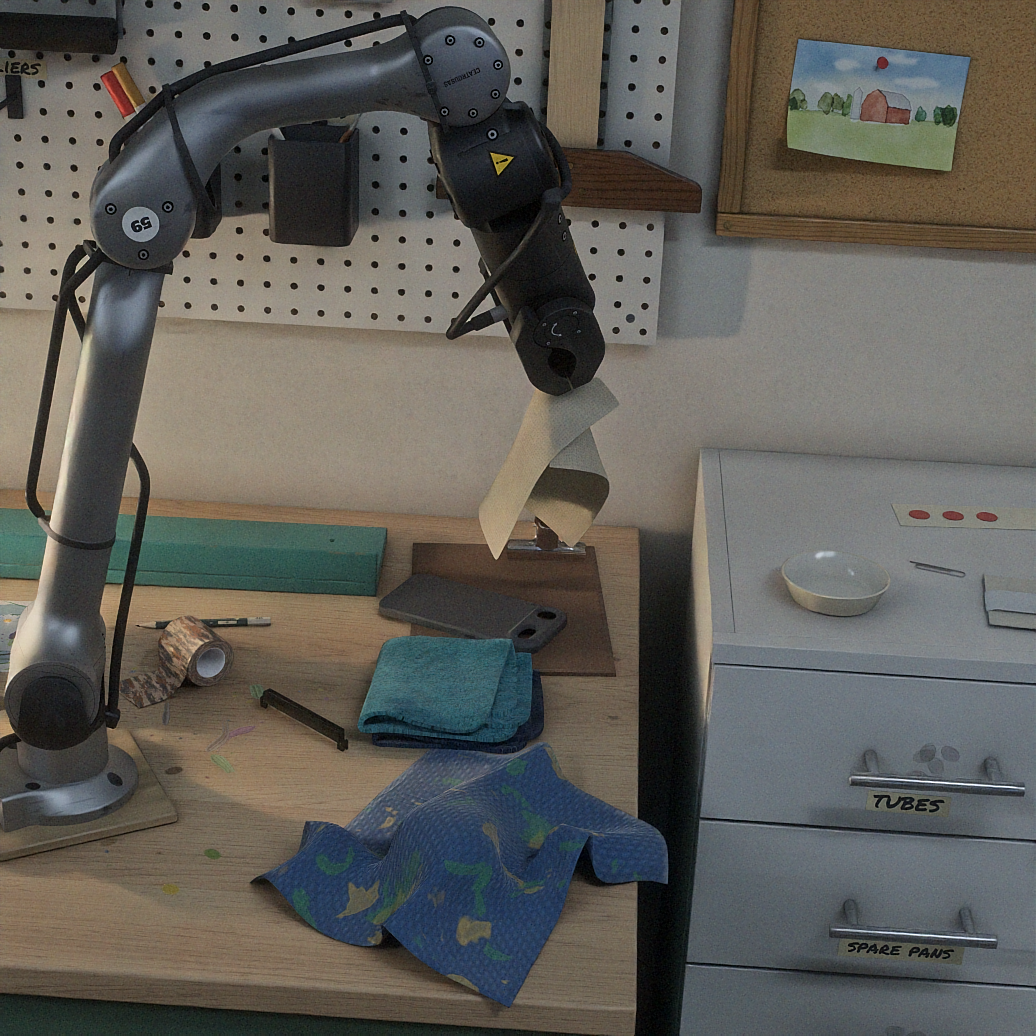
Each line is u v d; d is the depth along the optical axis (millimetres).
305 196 1704
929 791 1564
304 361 1868
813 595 1554
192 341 1866
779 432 1871
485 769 1499
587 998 1259
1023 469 1862
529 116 1260
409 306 1813
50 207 1793
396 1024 1280
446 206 1770
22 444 1924
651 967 2150
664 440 1881
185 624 1609
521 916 1331
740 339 1833
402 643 1606
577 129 1721
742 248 1795
